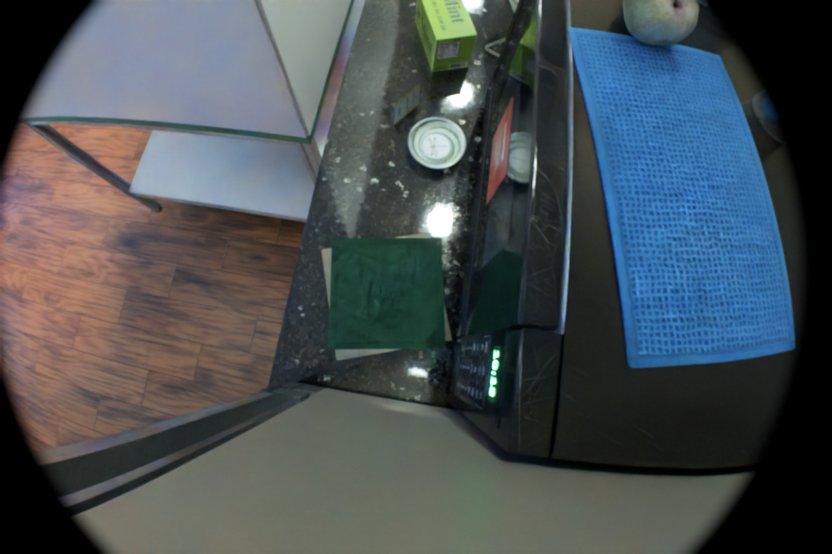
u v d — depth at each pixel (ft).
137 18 1.459
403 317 1.771
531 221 0.915
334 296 1.788
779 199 0.936
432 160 1.939
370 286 1.802
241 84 1.908
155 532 0.295
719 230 0.895
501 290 1.077
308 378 1.705
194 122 2.360
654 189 0.917
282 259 4.832
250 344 4.575
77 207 4.959
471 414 1.175
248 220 4.948
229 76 1.850
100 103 2.217
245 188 4.247
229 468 0.503
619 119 0.964
